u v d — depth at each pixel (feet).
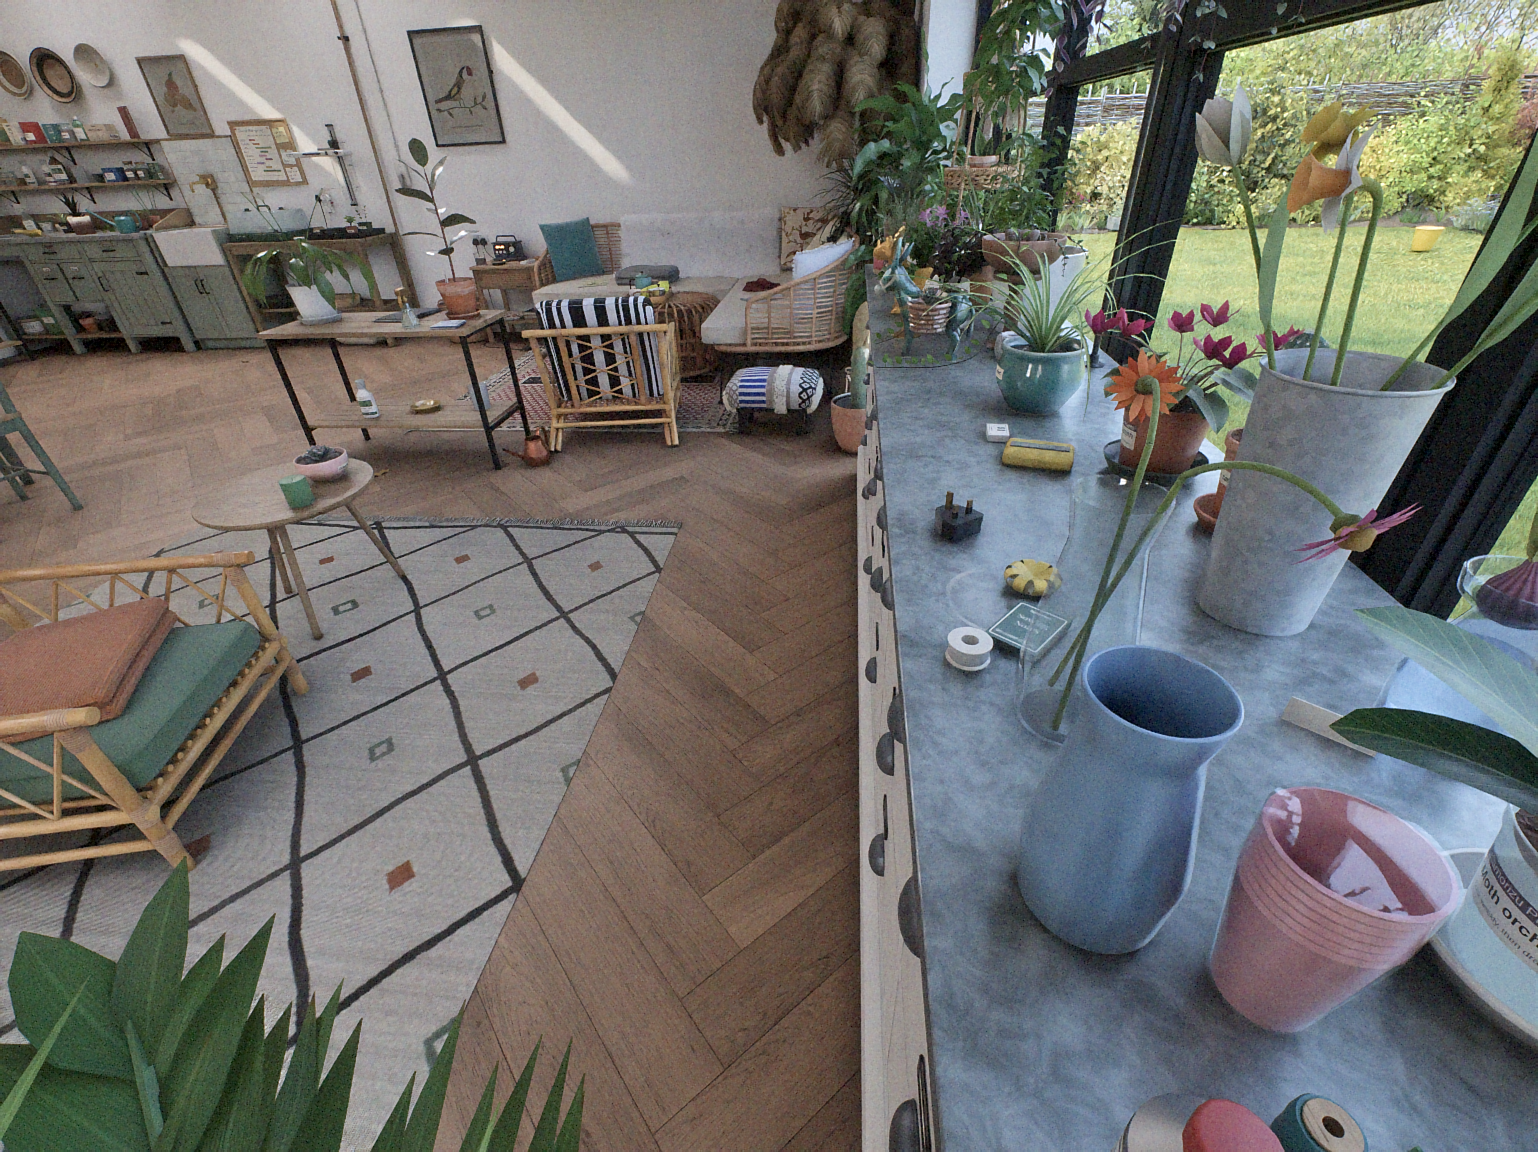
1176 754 1.029
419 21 15.751
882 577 4.574
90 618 5.384
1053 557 2.513
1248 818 1.539
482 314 10.575
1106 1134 1.067
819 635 6.888
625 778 5.422
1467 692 1.131
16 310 19.484
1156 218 4.410
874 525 6.034
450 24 15.714
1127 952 1.286
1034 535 2.655
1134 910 1.186
